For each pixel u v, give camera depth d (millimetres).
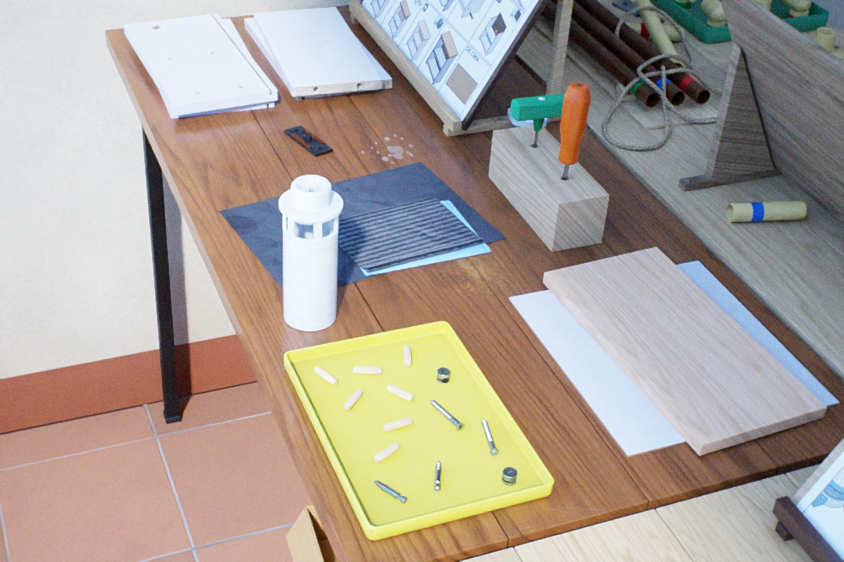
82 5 1966
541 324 1416
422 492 1188
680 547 1154
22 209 2126
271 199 1604
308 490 1214
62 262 2214
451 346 1373
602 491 1207
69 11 1963
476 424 1271
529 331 1409
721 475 1236
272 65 1918
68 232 2185
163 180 2198
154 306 2343
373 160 1702
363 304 1432
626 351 1360
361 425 1260
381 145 1737
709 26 2099
